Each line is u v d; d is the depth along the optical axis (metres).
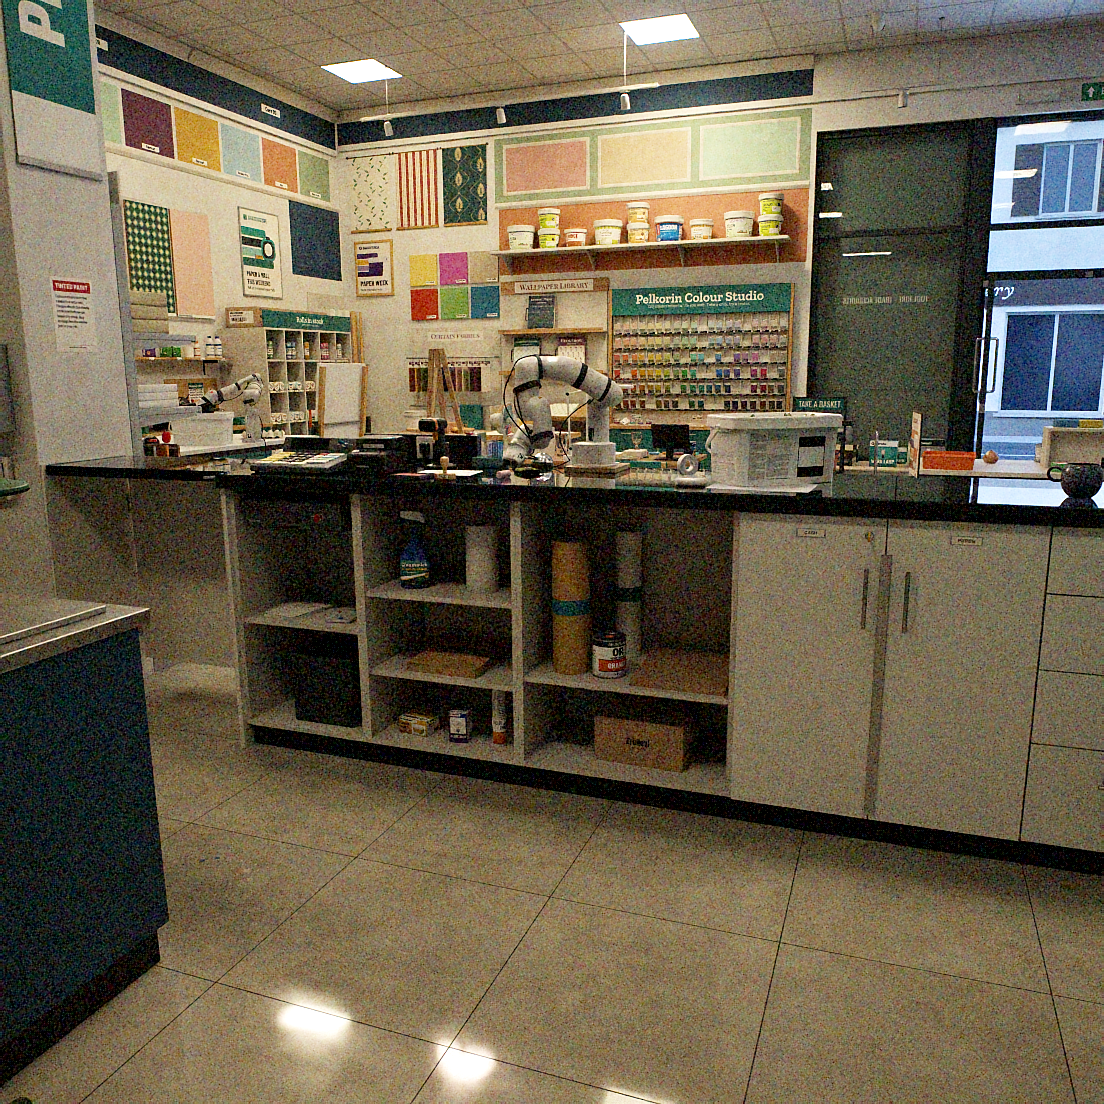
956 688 2.512
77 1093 1.784
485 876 2.563
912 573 2.497
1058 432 5.515
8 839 1.776
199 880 2.549
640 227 9.297
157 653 4.209
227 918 2.370
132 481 4.069
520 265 10.080
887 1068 1.836
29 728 1.807
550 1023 1.979
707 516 3.113
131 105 7.769
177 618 4.127
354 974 2.146
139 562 4.144
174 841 2.763
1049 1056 1.859
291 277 9.971
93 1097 1.775
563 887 2.505
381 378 10.944
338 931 2.313
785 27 7.955
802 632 2.633
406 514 3.153
